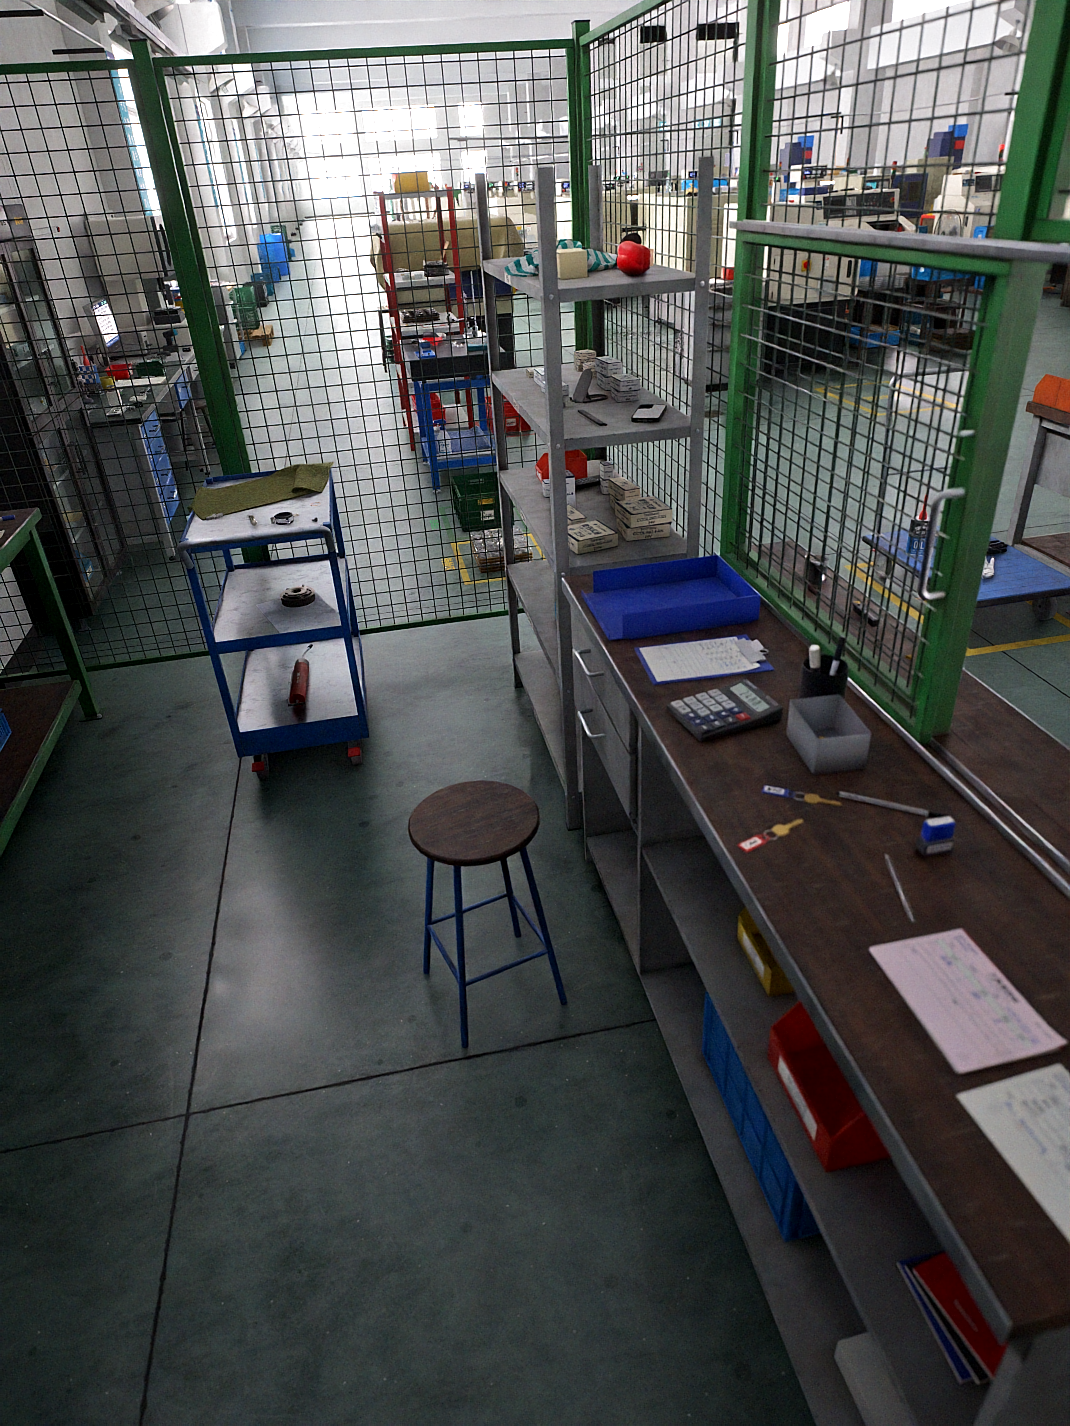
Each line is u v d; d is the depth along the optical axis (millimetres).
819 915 1212
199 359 3226
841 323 8532
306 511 2945
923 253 1321
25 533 3142
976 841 1323
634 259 2182
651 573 2161
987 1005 1063
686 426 2296
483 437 6224
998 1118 945
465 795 2127
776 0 1733
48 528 4085
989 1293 804
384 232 6230
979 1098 966
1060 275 12515
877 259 1450
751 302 2004
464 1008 2130
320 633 2941
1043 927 1171
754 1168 1757
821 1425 1409
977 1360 1112
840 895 1242
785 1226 1623
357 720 3127
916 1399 1093
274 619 3056
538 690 3373
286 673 3454
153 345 7192
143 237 6822
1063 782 1432
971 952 1134
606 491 2944
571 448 2266
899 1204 1296
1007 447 1318
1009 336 1199
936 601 1468
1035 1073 988
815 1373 1469
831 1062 1499
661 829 1998
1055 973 1105
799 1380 1470
